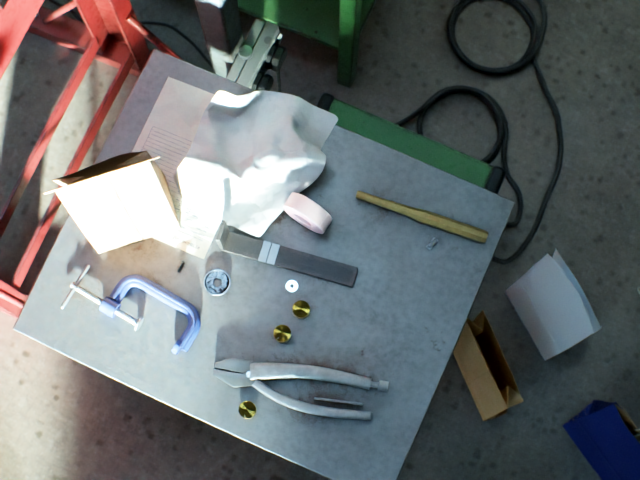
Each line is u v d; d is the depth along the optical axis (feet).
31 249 7.384
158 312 5.054
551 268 6.885
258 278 5.093
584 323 6.792
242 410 4.910
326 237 5.139
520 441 7.564
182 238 5.134
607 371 7.679
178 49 8.226
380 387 4.932
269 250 5.124
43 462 7.510
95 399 7.618
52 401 7.612
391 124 7.164
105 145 5.239
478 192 5.193
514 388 6.978
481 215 5.167
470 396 7.638
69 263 5.105
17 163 8.015
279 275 5.097
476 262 5.115
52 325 5.036
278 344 5.023
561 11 8.318
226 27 5.699
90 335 5.027
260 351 5.015
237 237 5.117
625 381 7.662
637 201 7.969
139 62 7.923
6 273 7.823
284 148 5.084
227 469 7.513
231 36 5.884
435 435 7.574
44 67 8.193
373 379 4.988
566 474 7.510
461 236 5.143
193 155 5.000
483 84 8.171
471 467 7.523
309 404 4.916
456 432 7.579
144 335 5.029
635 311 7.779
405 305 5.067
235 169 5.076
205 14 5.608
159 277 5.092
